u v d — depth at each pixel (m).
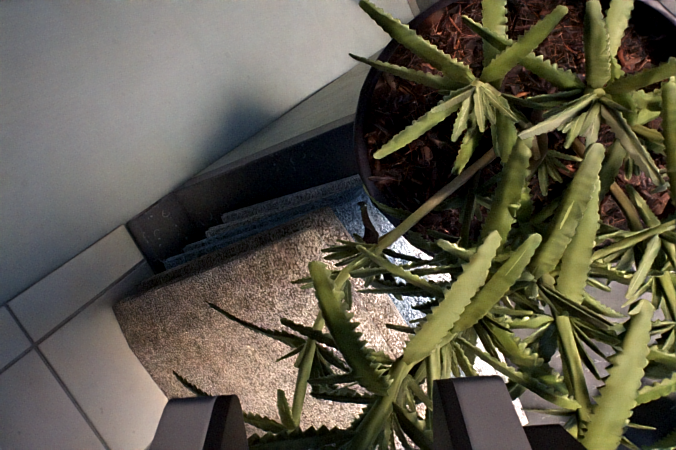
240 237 0.472
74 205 0.549
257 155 0.581
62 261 0.527
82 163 0.565
